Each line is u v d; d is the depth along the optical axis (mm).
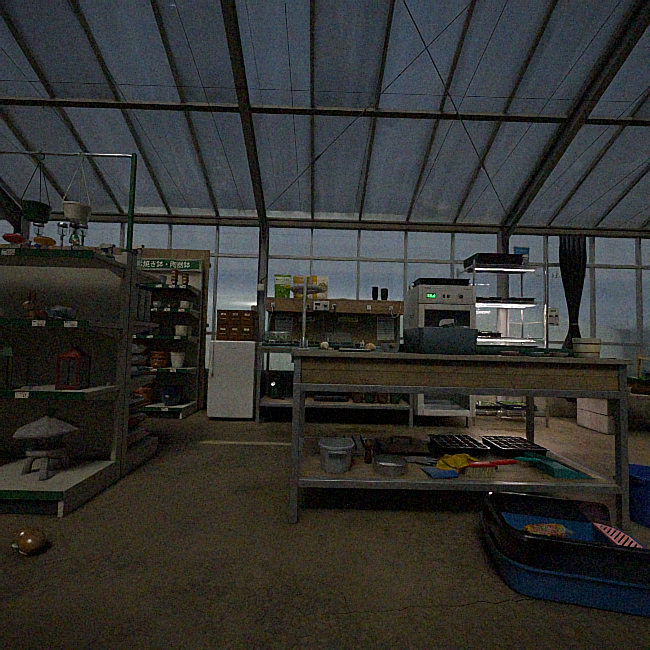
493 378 1578
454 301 3426
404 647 914
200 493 1800
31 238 2136
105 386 1879
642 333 4149
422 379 1574
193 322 3912
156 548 1317
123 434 1989
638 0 2417
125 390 1998
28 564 1206
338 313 3996
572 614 1043
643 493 1576
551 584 1086
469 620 1010
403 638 942
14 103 3022
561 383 1580
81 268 2057
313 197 3886
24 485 1577
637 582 1027
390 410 4061
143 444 2236
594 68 2774
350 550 1337
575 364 1586
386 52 2704
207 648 895
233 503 1698
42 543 1267
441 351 1605
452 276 4157
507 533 1155
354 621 995
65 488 1557
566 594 1079
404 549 1353
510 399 4084
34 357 2027
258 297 4058
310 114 3057
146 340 3660
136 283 2172
